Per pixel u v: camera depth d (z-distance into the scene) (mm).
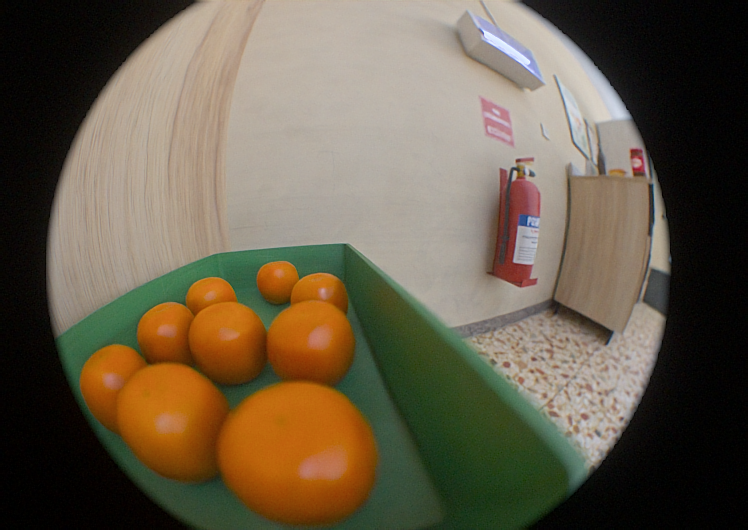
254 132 391
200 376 68
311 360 98
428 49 341
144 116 97
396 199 506
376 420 99
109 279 100
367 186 486
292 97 373
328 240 516
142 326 83
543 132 464
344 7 234
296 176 451
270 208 466
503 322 740
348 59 346
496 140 477
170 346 94
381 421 98
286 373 100
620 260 288
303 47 307
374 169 473
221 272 310
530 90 367
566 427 170
